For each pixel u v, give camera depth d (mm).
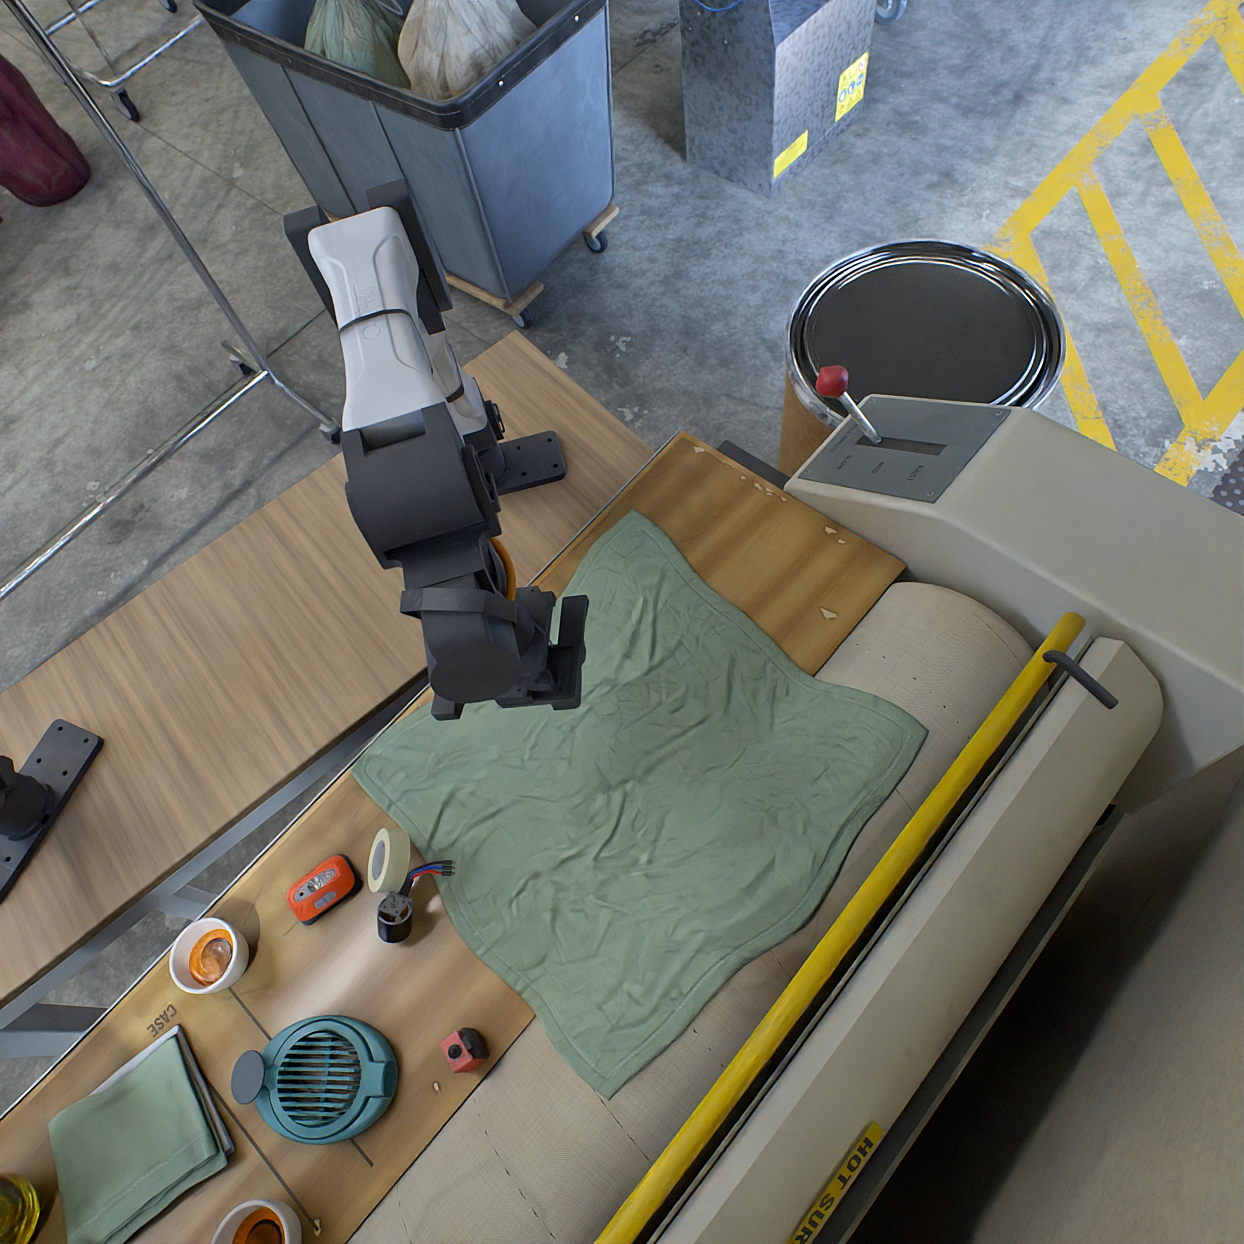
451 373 785
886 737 747
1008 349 1306
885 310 1370
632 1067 657
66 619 2117
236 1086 698
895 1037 618
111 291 2657
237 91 3063
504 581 587
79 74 2975
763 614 859
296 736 923
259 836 1804
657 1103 653
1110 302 2149
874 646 802
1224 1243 483
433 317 687
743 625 854
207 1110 707
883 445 879
